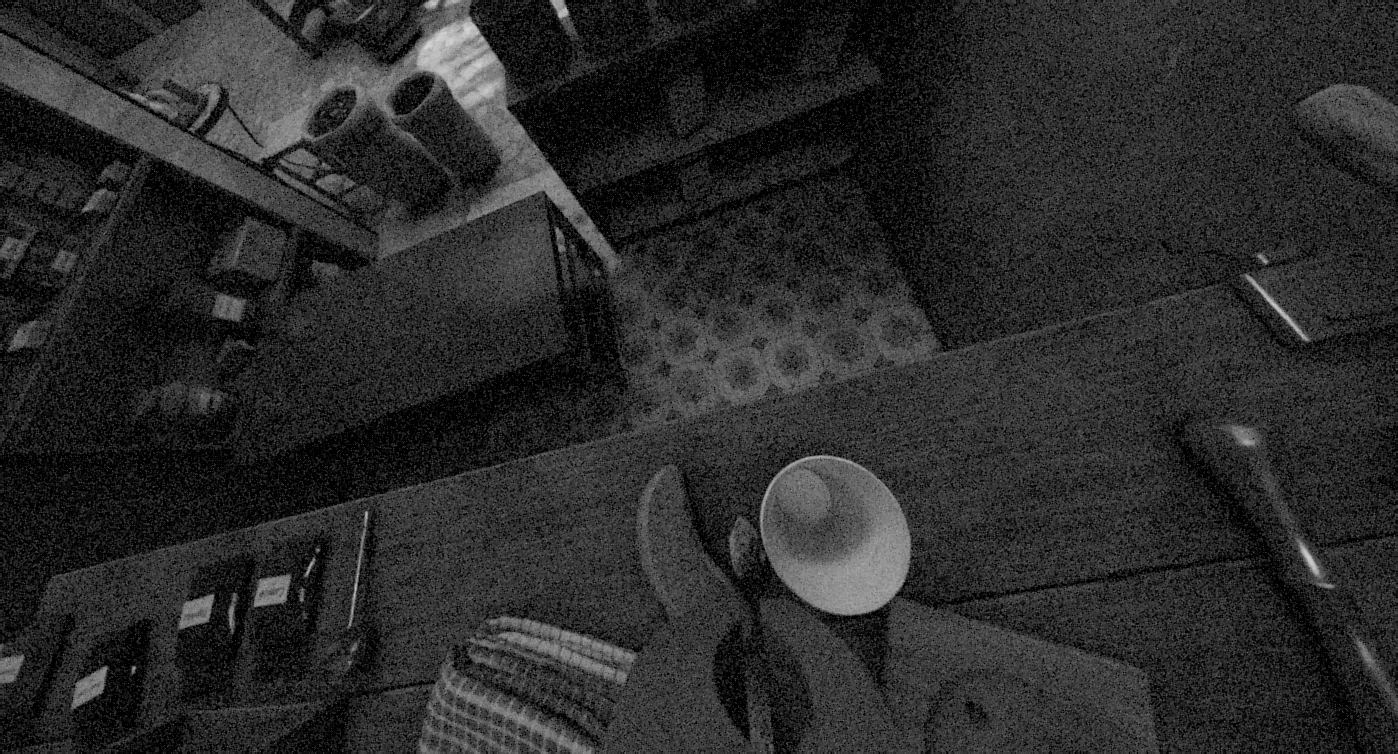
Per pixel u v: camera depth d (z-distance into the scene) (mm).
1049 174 608
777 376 1128
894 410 276
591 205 1196
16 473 774
